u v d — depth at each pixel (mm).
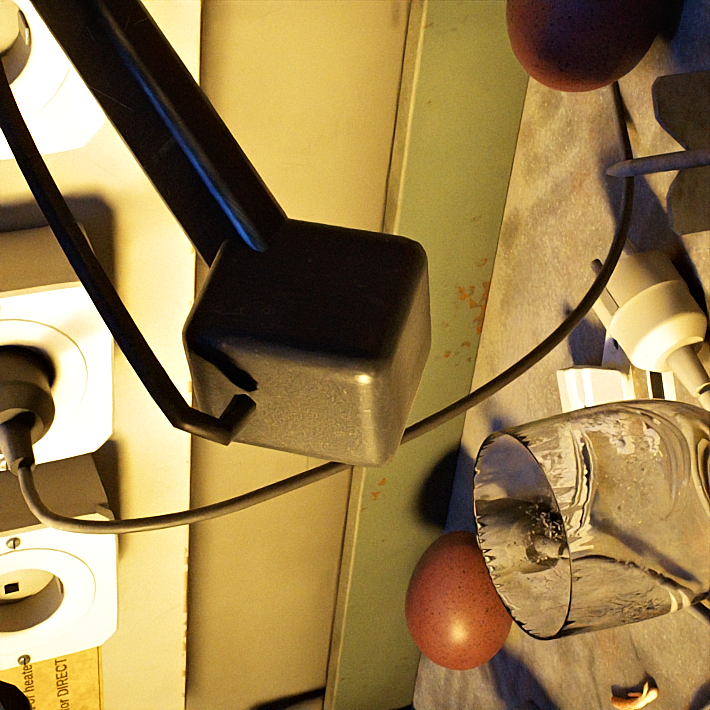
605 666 724
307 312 175
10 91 179
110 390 560
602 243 654
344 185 735
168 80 186
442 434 831
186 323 177
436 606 783
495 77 681
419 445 830
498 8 656
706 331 589
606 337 657
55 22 192
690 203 523
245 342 173
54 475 619
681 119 520
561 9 548
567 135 666
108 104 191
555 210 689
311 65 682
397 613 927
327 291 177
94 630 648
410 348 182
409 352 181
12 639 630
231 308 176
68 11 190
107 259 571
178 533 688
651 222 613
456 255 745
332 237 183
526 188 713
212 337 174
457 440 839
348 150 721
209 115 187
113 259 572
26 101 468
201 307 177
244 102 681
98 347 545
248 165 187
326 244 182
